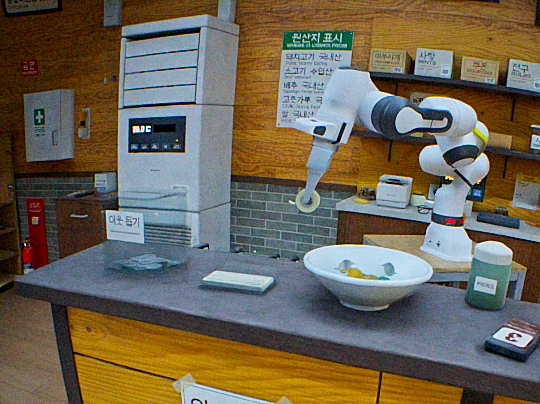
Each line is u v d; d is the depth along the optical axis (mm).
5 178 3088
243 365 681
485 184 2309
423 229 2228
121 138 2425
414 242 1901
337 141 1041
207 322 588
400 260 699
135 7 2437
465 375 525
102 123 2832
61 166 3055
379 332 578
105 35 2559
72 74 2730
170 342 701
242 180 2753
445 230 1728
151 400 763
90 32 2571
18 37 2709
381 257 710
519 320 613
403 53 2041
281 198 2746
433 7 2089
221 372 697
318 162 1044
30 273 689
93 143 2912
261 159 2678
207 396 719
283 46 2360
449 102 1178
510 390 517
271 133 2598
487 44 2090
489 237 2159
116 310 623
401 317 627
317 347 560
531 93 1947
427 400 624
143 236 665
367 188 2415
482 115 2254
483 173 1667
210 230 2655
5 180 3093
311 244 2816
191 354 699
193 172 2403
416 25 2137
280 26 2318
